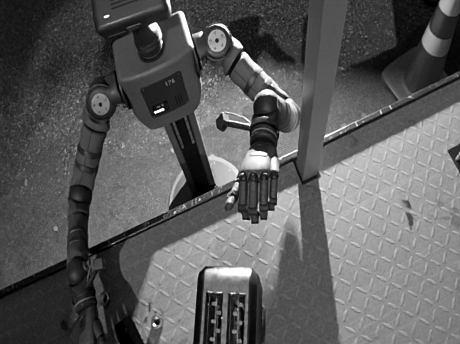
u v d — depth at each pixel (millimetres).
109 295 977
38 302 997
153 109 1052
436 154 1009
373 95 2246
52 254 2121
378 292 891
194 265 984
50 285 1013
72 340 919
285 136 2216
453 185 966
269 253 970
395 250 924
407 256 913
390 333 849
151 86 979
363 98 2247
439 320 841
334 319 882
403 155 1022
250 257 973
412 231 936
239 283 773
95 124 998
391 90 2203
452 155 995
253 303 759
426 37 1839
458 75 1086
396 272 902
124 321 930
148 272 993
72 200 1054
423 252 911
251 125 749
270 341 884
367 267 919
